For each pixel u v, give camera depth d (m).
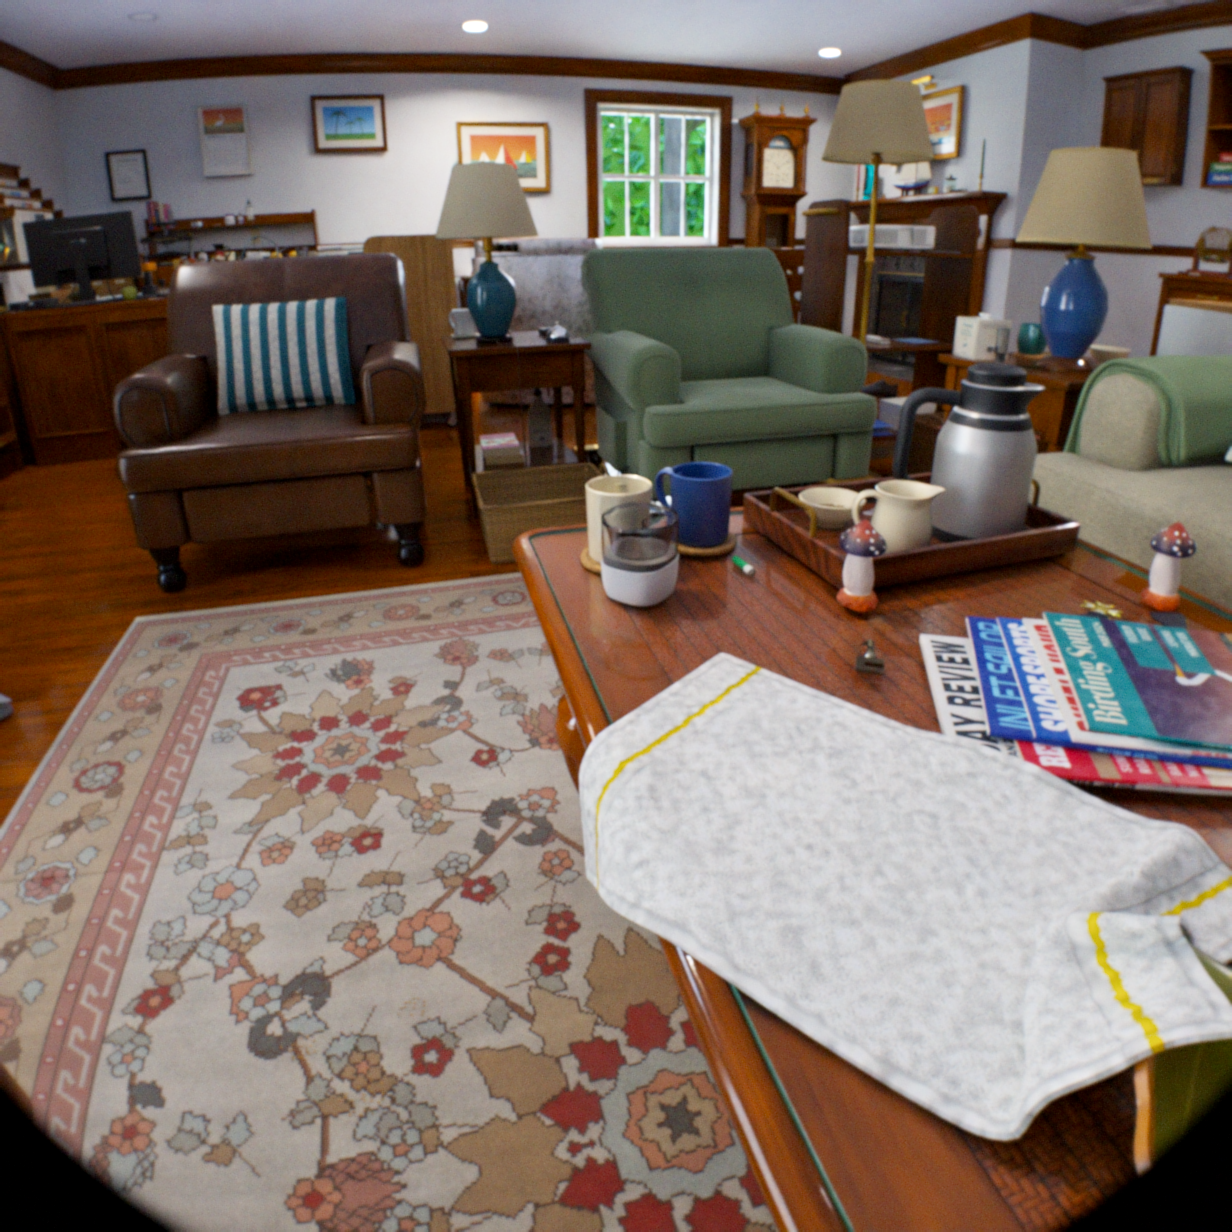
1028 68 4.260
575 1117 0.743
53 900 0.987
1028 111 4.361
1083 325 1.797
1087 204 1.653
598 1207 0.651
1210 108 3.368
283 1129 0.712
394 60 5.227
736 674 0.660
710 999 0.369
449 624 1.832
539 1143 0.715
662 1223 0.635
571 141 5.831
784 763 0.544
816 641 0.740
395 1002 0.876
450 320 2.714
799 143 6.048
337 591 2.031
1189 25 3.540
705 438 2.245
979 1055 0.324
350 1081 0.773
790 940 0.397
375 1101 0.753
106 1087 0.726
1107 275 4.484
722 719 0.597
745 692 0.633
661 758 0.549
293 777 1.286
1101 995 0.321
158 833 1.139
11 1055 0.732
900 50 5.158
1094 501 1.388
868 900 0.422
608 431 2.538
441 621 1.847
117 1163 0.635
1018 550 0.888
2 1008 0.797
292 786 1.263
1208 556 1.157
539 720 1.451
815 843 0.467
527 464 2.613
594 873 0.525
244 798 1.230
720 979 0.380
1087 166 1.647
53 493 2.943
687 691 0.636
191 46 4.543
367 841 1.143
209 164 5.156
